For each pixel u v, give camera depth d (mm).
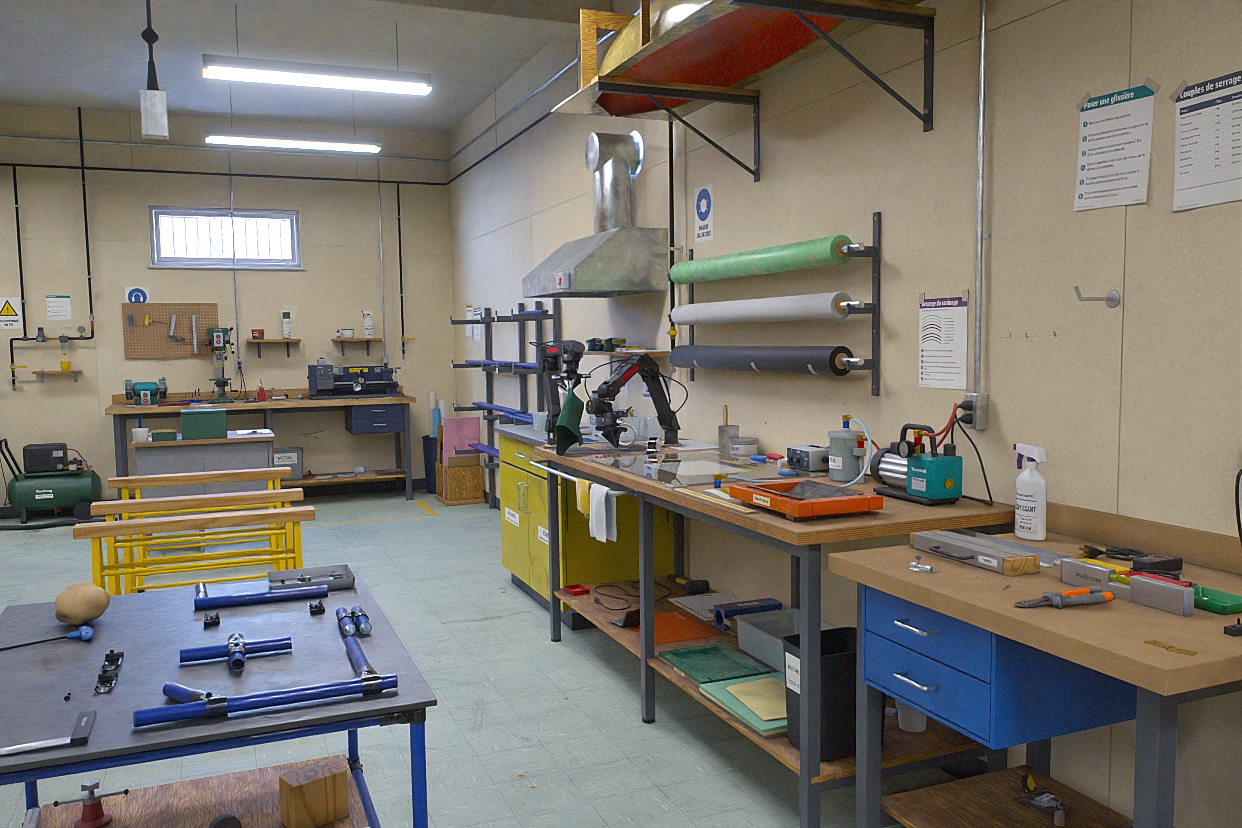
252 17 5780
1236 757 2220
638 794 3001
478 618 4921
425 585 5599
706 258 4221
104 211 8074
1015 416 2788
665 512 4811
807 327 3743
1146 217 2370
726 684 3174
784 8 2832
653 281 4828
